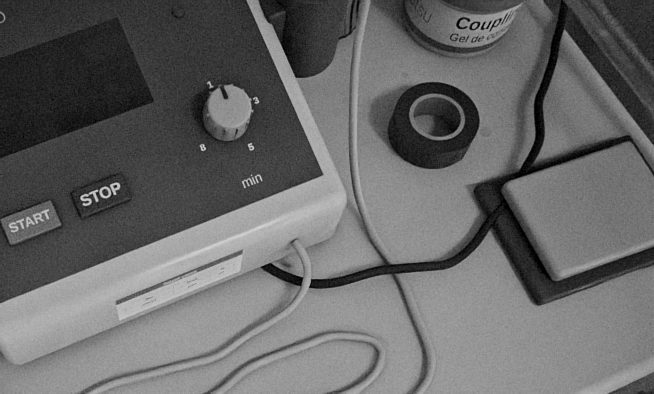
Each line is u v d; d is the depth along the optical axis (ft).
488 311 1.613
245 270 1.609
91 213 1.439
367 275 1.604
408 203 1.699
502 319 1.607
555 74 1.814
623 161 1.657
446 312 1.612
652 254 1.627
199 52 1.504
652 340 1.591
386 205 1.698
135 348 1.587
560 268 1.573
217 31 1.512
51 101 1.460
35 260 1.427
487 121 1.770
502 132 1.760
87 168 1.455
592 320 1.606
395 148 1.735
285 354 1.565
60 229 1.438
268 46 1.524
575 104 1.786
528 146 1.748
